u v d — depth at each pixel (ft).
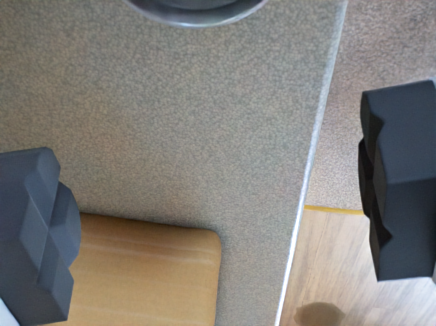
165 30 0.675
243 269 1.160
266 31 0.657
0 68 0.764
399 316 8.835
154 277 1.002
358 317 9.062
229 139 0.825
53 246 0.274
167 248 1.024
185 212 1.006
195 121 0.802
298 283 8.340
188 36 0.678
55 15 0.677
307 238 7.255
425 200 0.218
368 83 4.966
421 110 0.229
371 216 0.254
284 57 0.686
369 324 9.233
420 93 0.234
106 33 0.690
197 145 0.846
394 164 0.216
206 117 0.792
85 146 0.884
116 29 0.683
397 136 0.223
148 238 1.029
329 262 7.700
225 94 0.750
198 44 0.686
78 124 0.841
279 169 0.869
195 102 0.770
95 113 0.816
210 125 0.805
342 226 6.917
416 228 0.229
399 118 0.229
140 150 0.874
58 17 0.679
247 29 0.658
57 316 0.276
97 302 0.979
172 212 1.012
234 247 1.089
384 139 0.224
